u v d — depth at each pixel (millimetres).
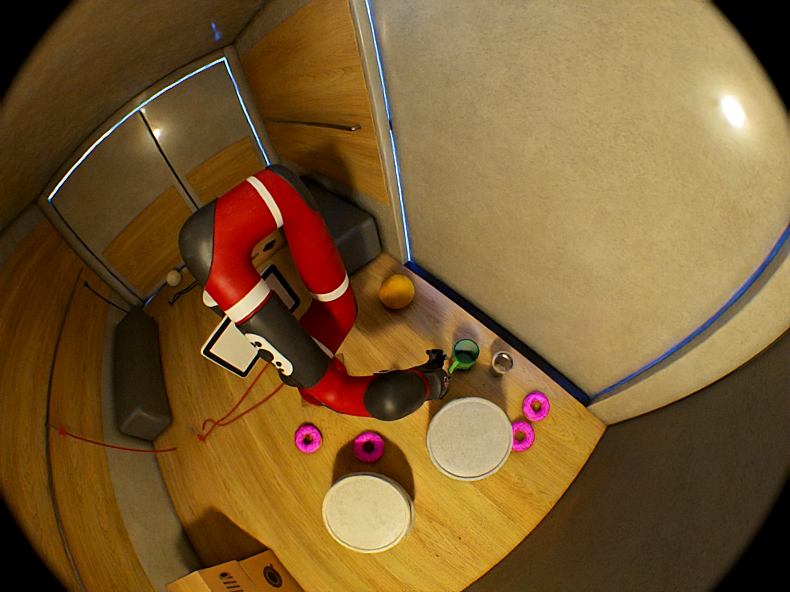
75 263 744
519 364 857
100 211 840
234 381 975
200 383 985
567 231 490
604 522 278
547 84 295
